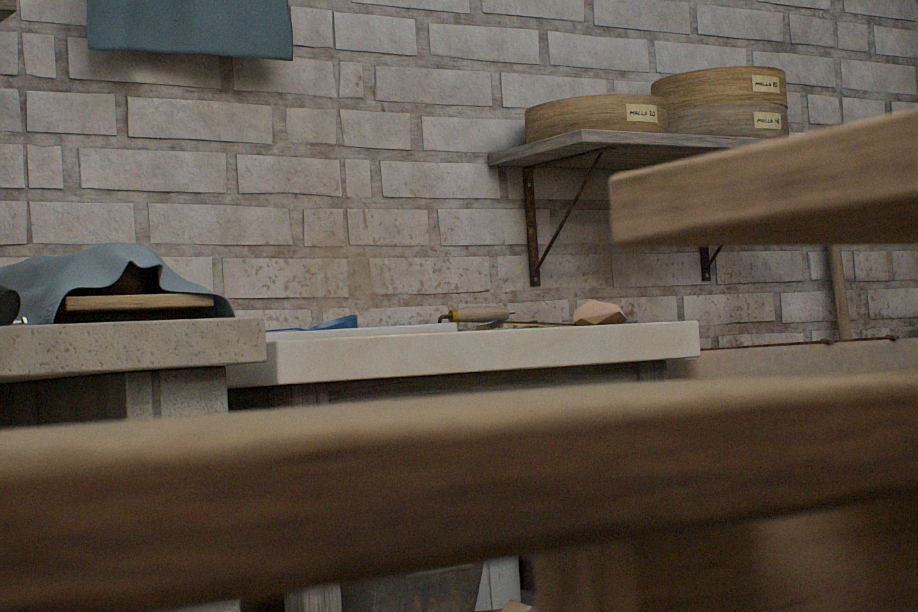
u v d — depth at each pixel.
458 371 2.190
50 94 2.496
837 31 3.633
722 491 0.426
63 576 0.316
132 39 2.526
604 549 0.643
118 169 2.553
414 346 2.149
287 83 2.754
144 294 1.970
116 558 0.323
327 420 0.374
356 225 2.814
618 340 2.369
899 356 2.834
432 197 2.919
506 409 0.393
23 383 2.204
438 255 2.917
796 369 2.672
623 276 3.181
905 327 3.693
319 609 2.075
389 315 2.841
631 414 0.411
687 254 3.291
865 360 2.779
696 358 2.542
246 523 0.341
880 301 3.644
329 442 0.356
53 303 1.863
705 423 0.425
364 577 0.361
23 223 2.452
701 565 0.649
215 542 0.337
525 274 3.034
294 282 2.730
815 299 3.514
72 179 2.510
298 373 2.039
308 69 2.781
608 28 3.215
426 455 0.370
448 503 0.373
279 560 0.345
